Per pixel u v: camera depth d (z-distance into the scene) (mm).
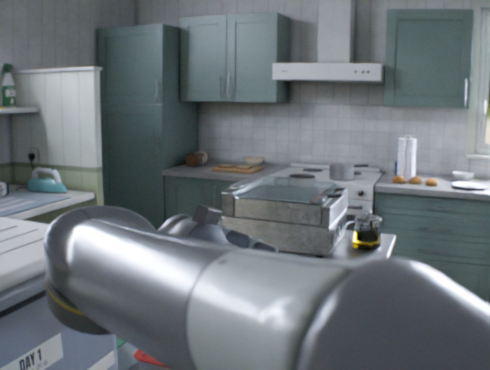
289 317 176
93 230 358
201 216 510
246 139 4217
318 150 4015
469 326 145
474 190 3156
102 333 375
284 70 3545
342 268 188
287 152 4109
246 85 3808
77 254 343
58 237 369
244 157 4104
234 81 3828
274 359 172
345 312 158
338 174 3422
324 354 154
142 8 4377
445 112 3626
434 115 3658
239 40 3770
